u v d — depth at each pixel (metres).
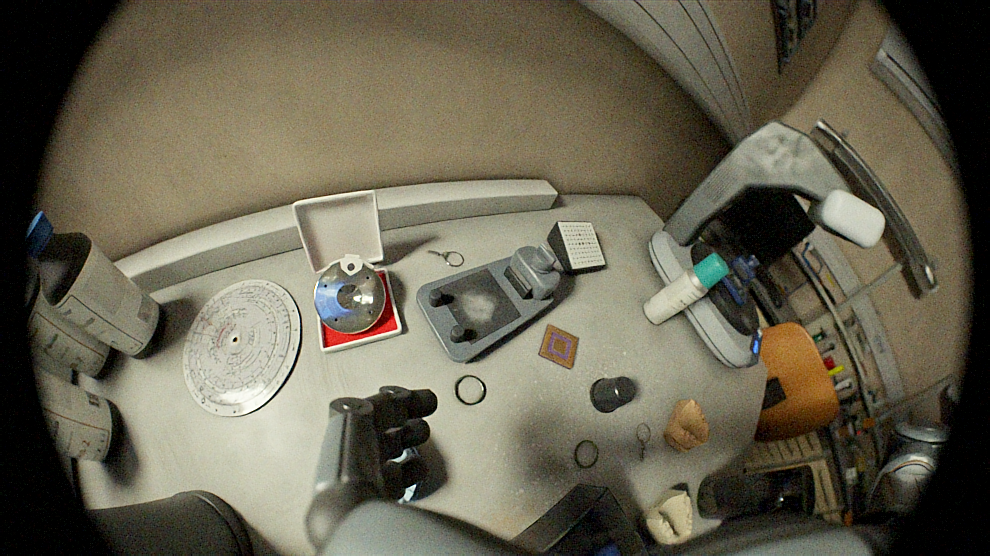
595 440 0.218
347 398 0.075
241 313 0.172
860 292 0.446
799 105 0.542
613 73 0.275
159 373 0.100
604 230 0.459
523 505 0.166
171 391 0.101
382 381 0.197
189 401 0.108
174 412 0.094
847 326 0.496
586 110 0.325
